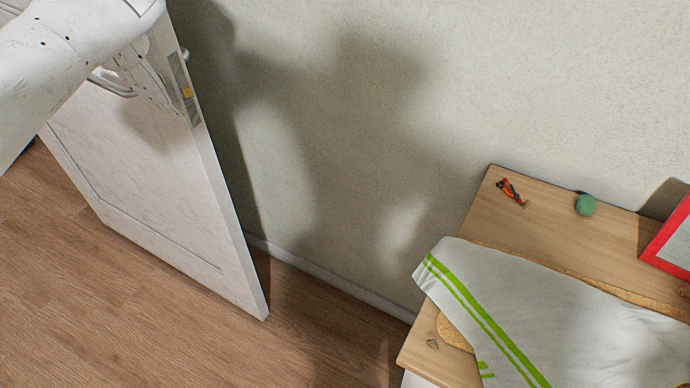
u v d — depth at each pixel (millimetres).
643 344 603
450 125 860
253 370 1451
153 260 1736
